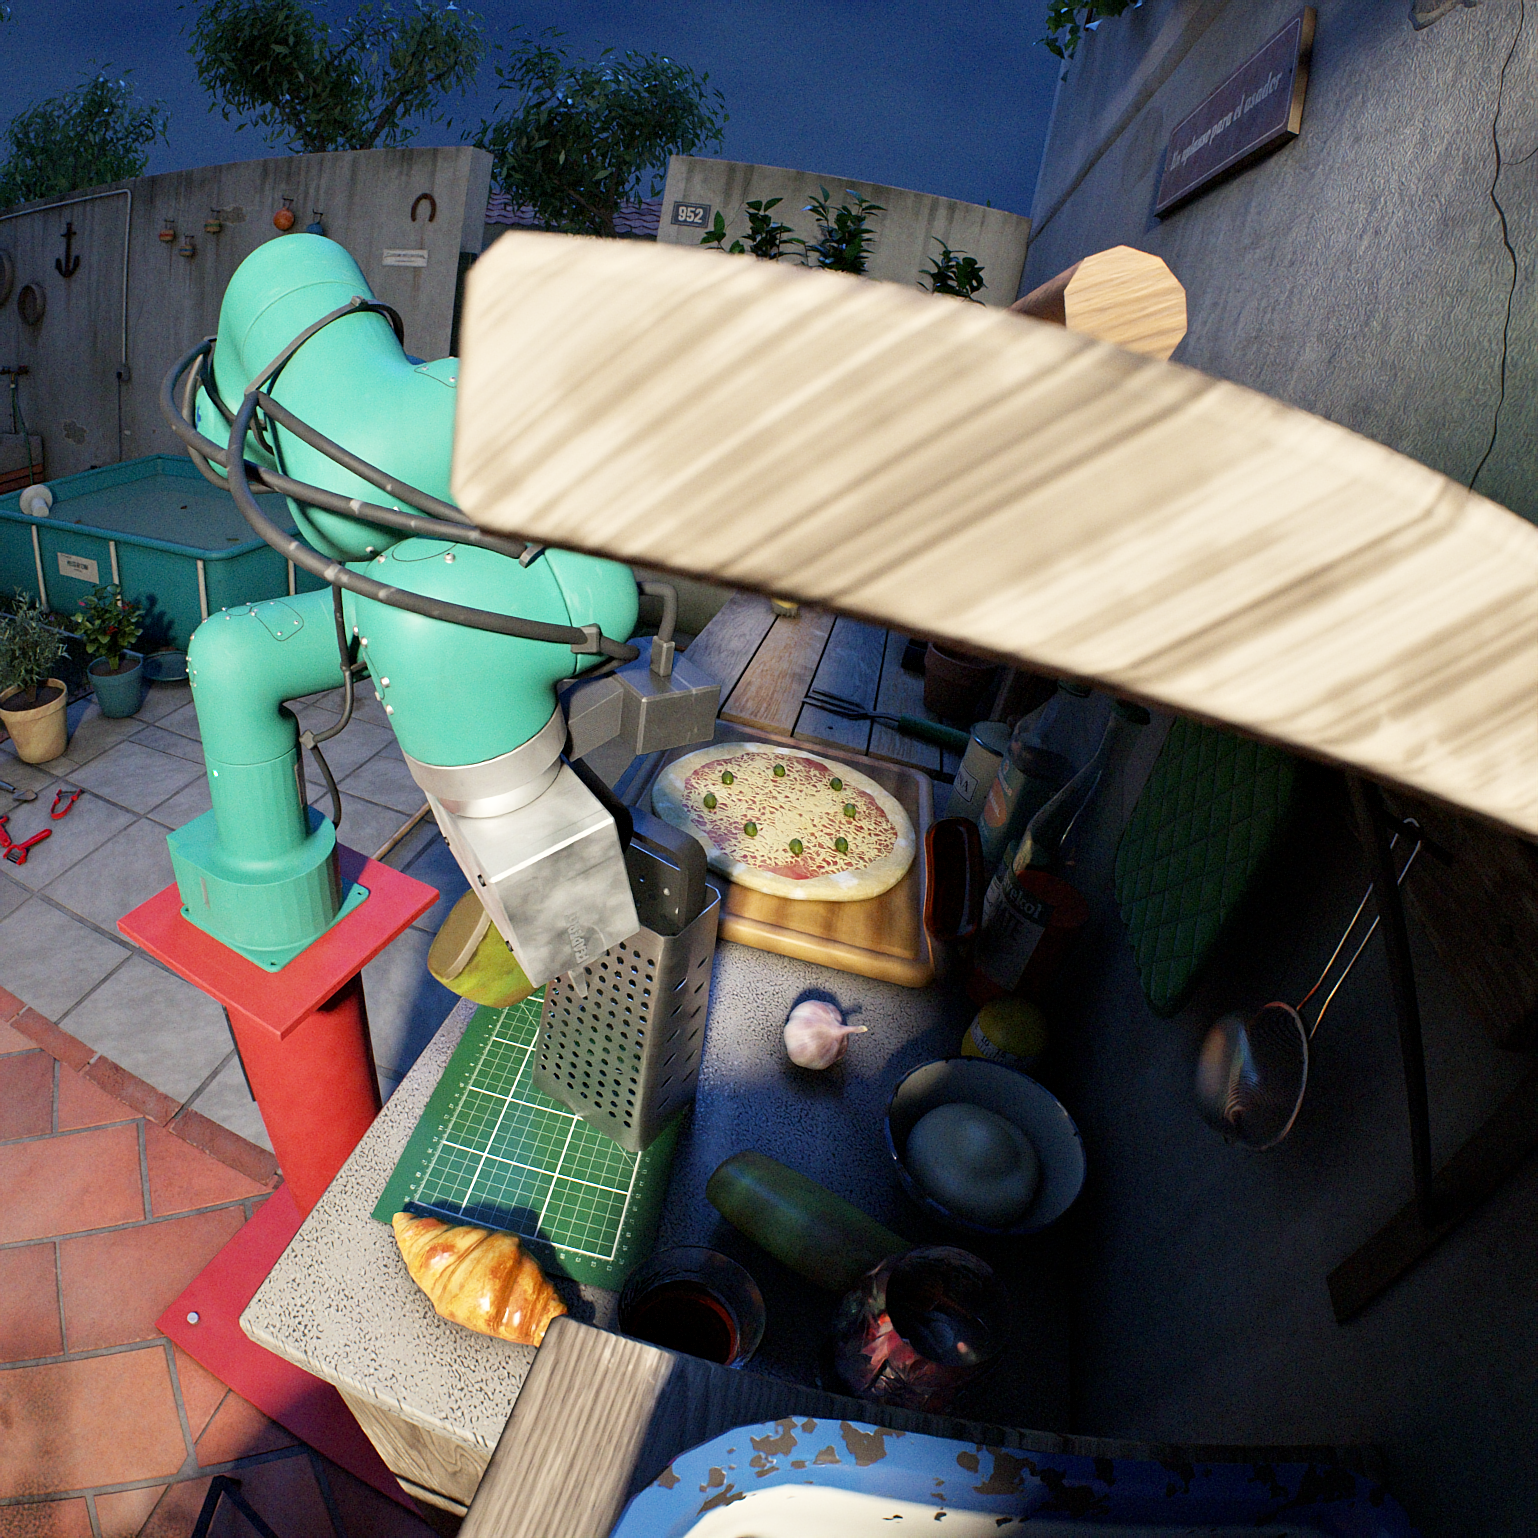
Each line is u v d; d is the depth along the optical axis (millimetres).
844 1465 154
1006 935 662
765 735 1061
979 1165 495
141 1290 980
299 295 325
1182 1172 413
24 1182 1051
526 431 51
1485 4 198
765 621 1548
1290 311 499
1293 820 344
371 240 3252
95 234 3475
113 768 2131
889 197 2735
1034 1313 453
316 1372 364
